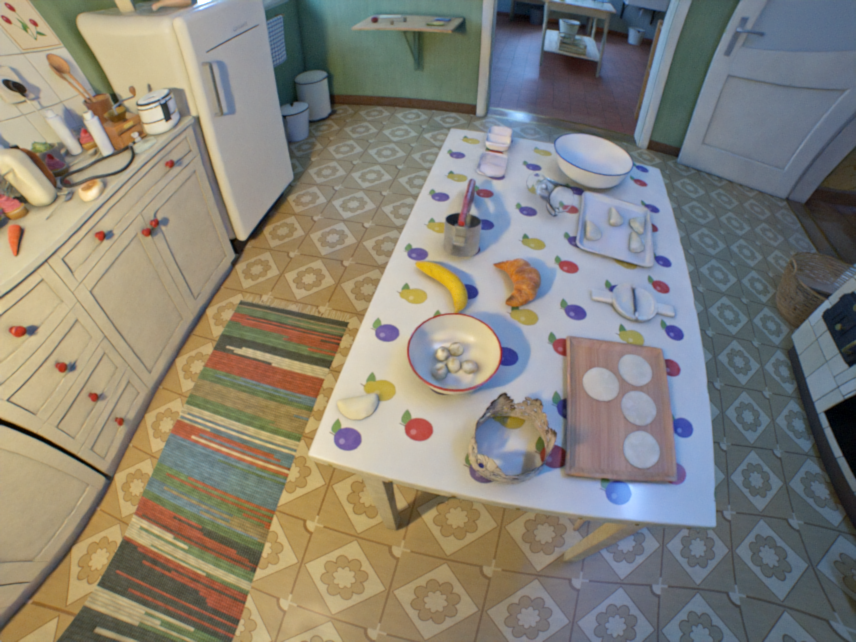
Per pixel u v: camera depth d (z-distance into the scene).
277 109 2.009
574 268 1.022
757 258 2.226
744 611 1.103
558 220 1.137
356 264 2.113
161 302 1.558
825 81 2.101
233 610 1.125
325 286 2.023
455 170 1.281
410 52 2.870
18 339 0.935
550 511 0.673
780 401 1.605
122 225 1.246
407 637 1.115
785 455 1.440
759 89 2.238
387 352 0.870
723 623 1.085
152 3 1.433
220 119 1.597
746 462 1.437
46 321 1.001
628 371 0.829
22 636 1.065
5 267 0.905
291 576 1.226
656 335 0.897
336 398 0.804
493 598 1.198
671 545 1.264
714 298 2.003
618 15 5.285
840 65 2.042
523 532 1.339
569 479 0.704
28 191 1.039
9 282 0.880
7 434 0.939
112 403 1.320
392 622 1.146
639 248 1.059
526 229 1.109
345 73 3.102
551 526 1.348
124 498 1.332
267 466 1.470
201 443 1.509
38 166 1.081
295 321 1.887
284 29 2.645
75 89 1.298
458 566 1.270
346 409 0.775
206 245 1.791
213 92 1.491
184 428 1.542
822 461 1.411
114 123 1.254
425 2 2.530
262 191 2.095
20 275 0.901
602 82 3.894
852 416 1.402
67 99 1.337
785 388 1.647
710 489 0.670
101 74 1.437
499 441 0.752
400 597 1.201
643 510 0.659
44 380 1.023
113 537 1.234
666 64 2.407
